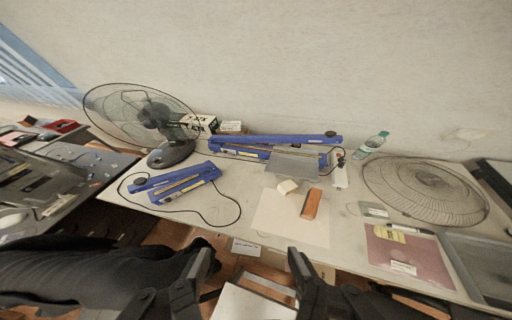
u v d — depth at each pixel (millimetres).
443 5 369
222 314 507
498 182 619
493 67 441
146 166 809
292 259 124
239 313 507
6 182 537
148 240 1154
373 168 730
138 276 336
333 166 717
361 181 678
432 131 662
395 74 516
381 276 437
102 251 489
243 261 1029
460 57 440
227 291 549
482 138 603
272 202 621
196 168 615
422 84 521
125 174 773
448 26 396
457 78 483
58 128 1137
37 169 599
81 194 694
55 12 625
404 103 590
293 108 740
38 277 318
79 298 304
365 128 736
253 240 521
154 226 1221
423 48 443
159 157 798
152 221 1141
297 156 727
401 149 793
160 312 85
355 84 575
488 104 523
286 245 505
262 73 628
